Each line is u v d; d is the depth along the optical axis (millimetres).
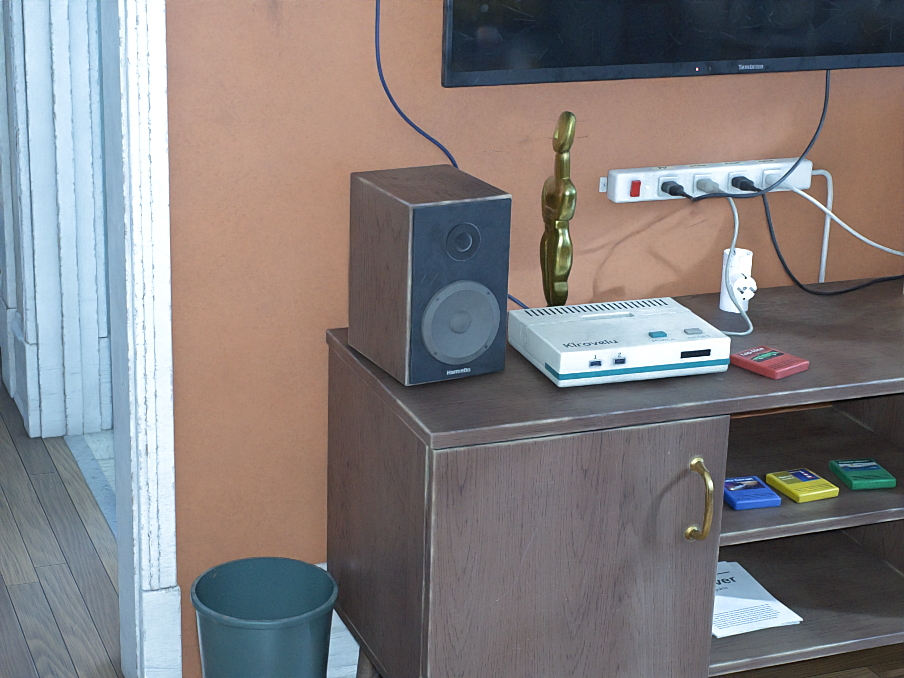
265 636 2514
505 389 2461
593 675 2519
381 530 2533
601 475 2422
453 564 2380
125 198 2534
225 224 2599
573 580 2458
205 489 2715
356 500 2626
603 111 2762
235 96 2546
